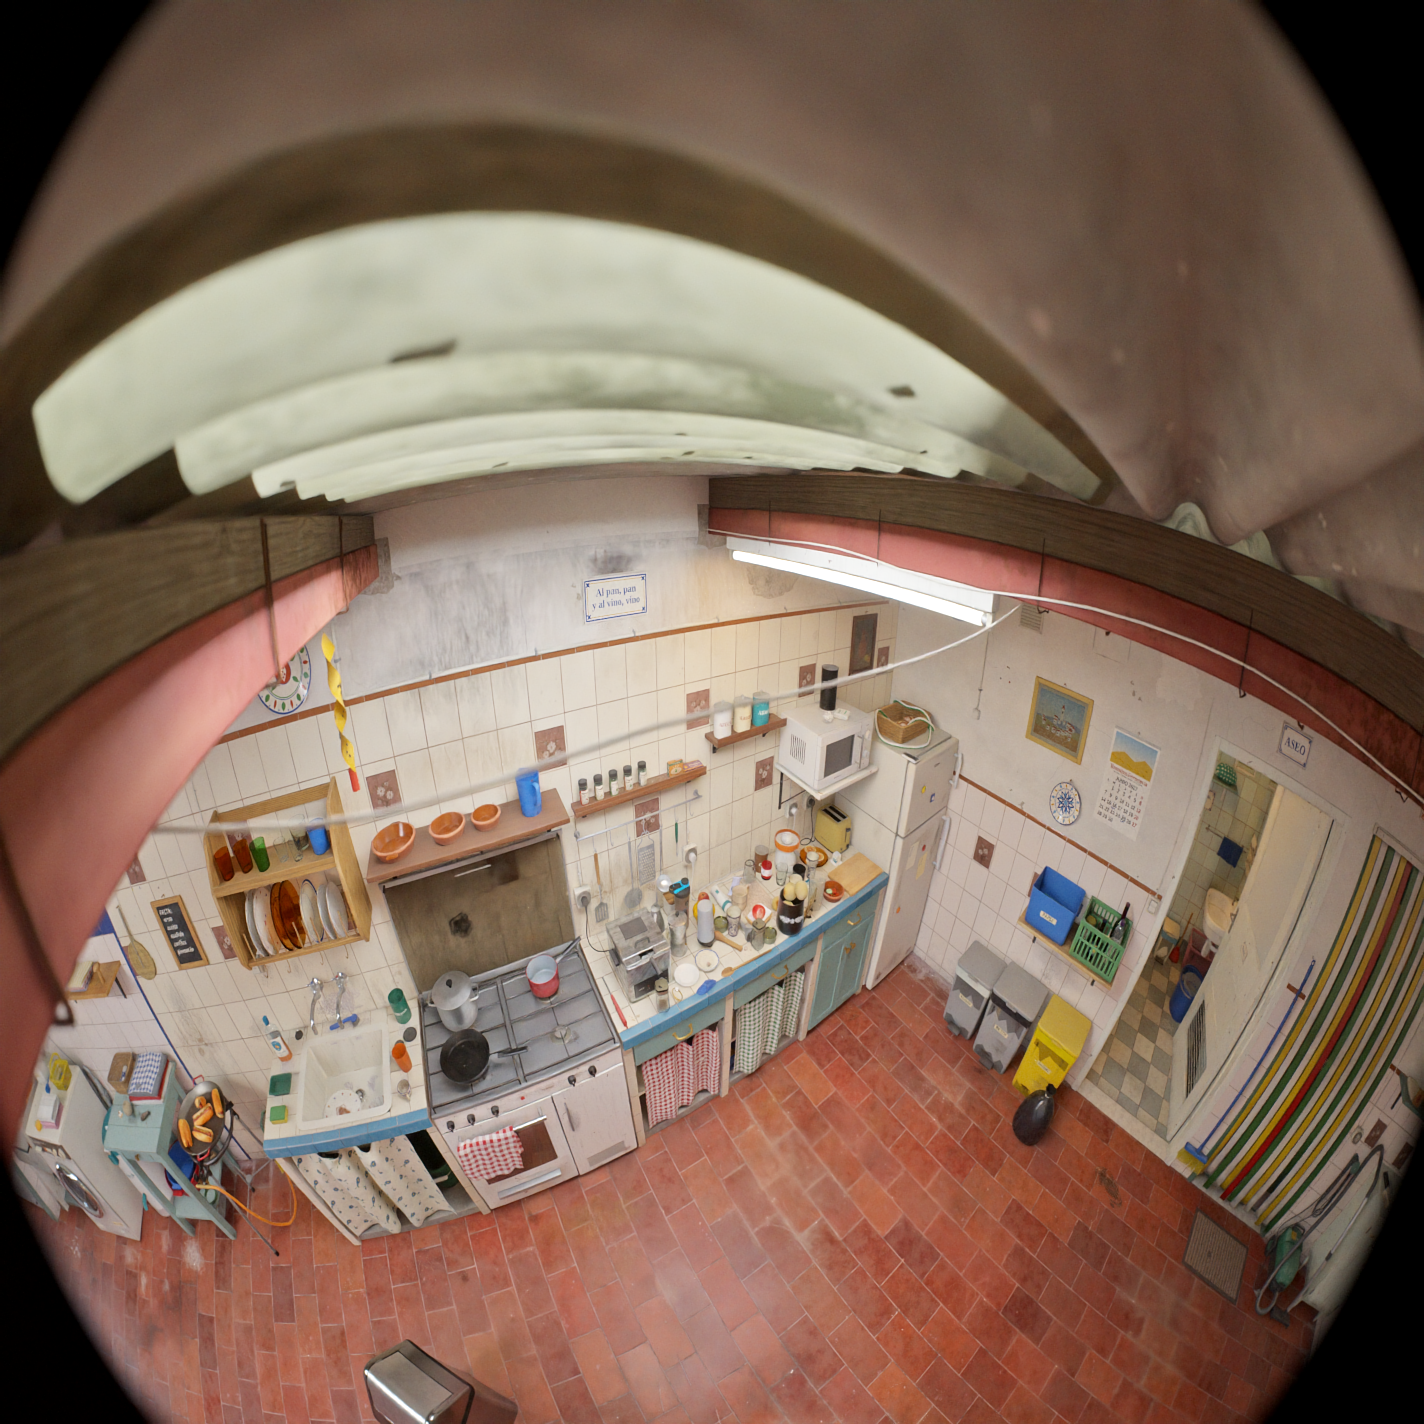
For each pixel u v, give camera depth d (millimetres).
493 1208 1694
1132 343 137
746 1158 2082
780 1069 2556
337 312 118
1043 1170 1637
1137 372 158
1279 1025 740
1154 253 88
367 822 1544
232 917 1086
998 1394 743
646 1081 2009
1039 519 848
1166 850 1541
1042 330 130
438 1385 618
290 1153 980
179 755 206
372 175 88
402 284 129
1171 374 172
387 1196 1401
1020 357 177
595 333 200
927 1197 1742
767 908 2416
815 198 96
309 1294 866
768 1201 1868
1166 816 1542
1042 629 2136
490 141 102
